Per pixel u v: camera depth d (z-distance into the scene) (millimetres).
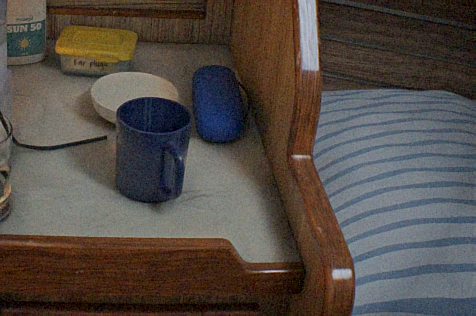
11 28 1143
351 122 1084
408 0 1312
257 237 854
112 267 785
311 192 823
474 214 884
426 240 859
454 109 1102
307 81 854
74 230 847
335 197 960
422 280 826
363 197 934
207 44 1273
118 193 912
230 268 794
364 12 1339
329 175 1001
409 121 1058
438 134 1028
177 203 901
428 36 1319
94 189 915
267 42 1017
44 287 792
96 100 1021
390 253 852
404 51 1344
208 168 967
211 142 1019
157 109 929
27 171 938
